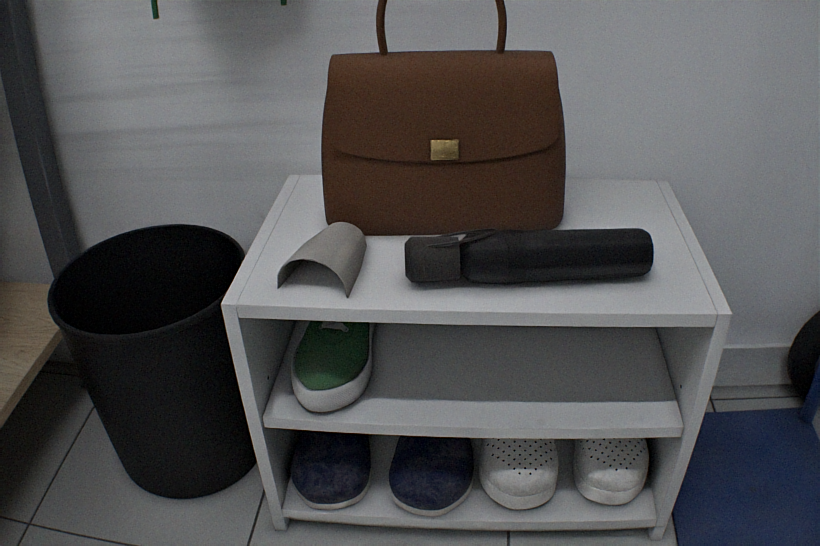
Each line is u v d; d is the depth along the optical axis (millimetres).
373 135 740
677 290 682
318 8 839
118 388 799
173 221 1017
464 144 741
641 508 824
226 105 916
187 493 912
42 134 908
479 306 675
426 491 824
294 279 726
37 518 873
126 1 849
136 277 985
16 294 1046
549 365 836
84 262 915
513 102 721
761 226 930
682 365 758
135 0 848
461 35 842
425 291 700
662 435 740
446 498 823
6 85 853
